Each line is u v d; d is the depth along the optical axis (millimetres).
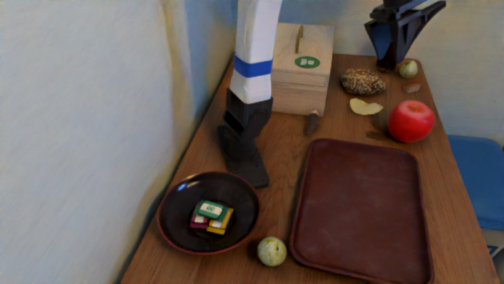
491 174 1019
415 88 871
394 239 550
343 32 1028
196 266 527
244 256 537
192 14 738
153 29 572
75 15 391
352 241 548
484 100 1091
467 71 1039
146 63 561
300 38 853
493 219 921
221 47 989
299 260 508
